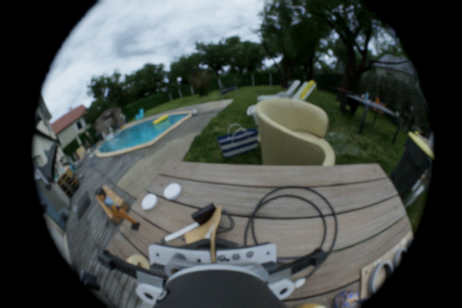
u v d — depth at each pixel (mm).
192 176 338
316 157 502
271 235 171
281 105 983
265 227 187
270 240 163
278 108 971
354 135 1540
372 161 894
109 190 1015
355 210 150
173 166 393
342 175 236
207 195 272
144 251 140
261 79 14439
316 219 171
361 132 1515
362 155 1048
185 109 5788
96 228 564
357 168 234
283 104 991
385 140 1095
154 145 2384
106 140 5219
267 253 57
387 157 799
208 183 307
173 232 191
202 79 10221
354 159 1055
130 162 1886
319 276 76
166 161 1727
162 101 16787
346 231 120
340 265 72
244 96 6226
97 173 1710
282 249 143
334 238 121
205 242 94
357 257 62
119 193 1150
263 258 55
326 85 7927
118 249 120
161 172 372
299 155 539
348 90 3235
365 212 125
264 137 703
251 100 4968
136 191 1199
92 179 1496
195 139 2021
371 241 65
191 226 201
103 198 122
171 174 357
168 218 220
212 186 296
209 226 180
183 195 278
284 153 599
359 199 158
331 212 169
